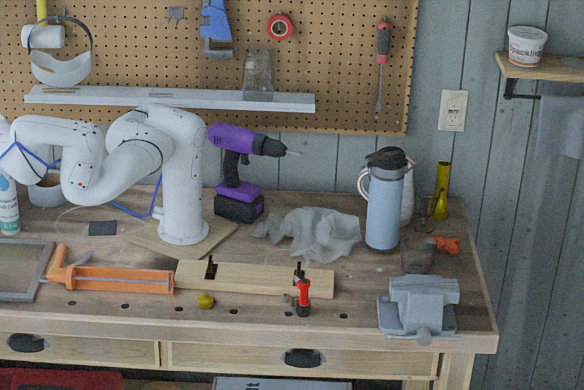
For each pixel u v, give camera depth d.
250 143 2.268
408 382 2.709
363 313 2.063
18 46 2.317
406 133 2.442
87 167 1.922
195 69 2.342
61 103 2.286
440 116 2.411
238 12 2.267
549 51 2.320
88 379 2.511
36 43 2.252
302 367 2.091
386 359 2.111
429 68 2.352
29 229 2.307
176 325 2.006
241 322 2.020
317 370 2.130
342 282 2.164
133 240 2.266
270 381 2.656
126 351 2.116
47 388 2.445
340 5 2.253
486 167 2.486
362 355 2.106
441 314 1.924
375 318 2.049
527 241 2.595
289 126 2.413
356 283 2.162
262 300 2.092
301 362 2.087
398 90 2.358
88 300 2.064
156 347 2.108
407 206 2.349
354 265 2.226
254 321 2.024
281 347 2.099
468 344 2.017
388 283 2.166
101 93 2.327
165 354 2.135
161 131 2.083
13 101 2.392
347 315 2.055
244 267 2.169
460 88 2.381
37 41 2.248
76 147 1.888
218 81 2.356
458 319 2.053
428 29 2.302
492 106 2.399
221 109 2.394
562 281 2.659
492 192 2.521
